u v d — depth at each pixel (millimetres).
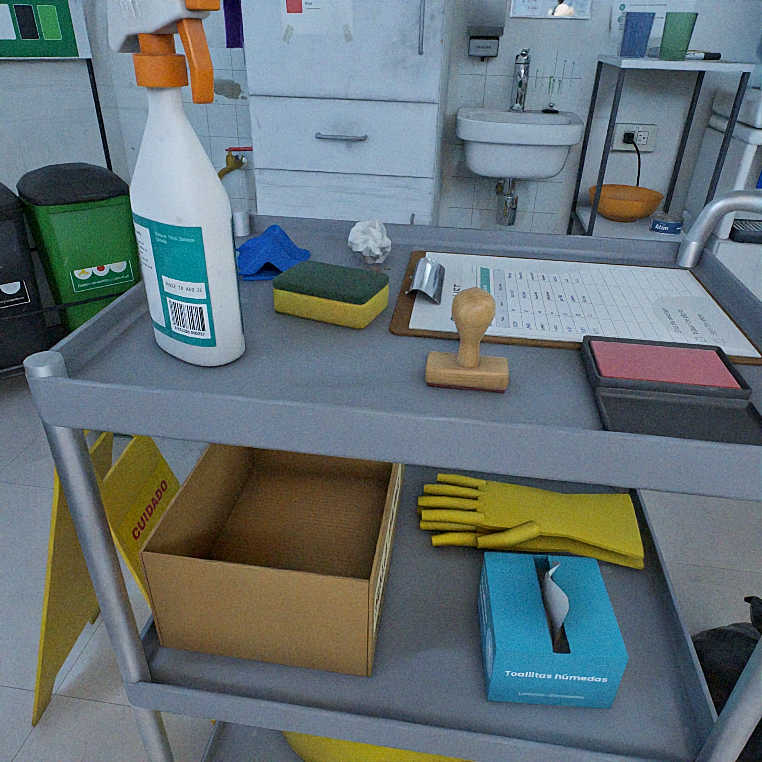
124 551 872
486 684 614
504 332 534
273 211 1653
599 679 579
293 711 571
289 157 1575
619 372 458
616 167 1900
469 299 423
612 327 548
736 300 604
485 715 593
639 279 656
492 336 530
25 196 1767
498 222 1832
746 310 581
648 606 710
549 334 533
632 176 1907
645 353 486
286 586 571
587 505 804
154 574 589
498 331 535
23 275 1783
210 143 2028
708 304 601
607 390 448
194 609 608
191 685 612
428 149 1518
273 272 649
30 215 1835
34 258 2052
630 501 814
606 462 382
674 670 639
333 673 627
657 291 627
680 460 374
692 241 695
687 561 1428
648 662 647
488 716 592
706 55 1547
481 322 426
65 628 1056
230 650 634
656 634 677
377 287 549
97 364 477
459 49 1799
